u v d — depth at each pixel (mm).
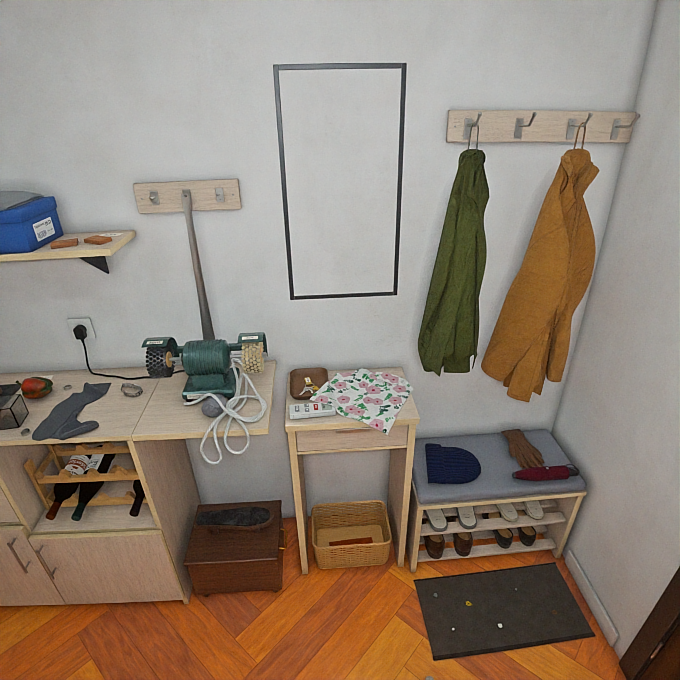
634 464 1413
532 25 1201
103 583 1592
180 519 1694
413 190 1403
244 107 1255
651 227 1290
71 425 1313
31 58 1151
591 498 1658
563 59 1247
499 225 1477
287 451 1888
